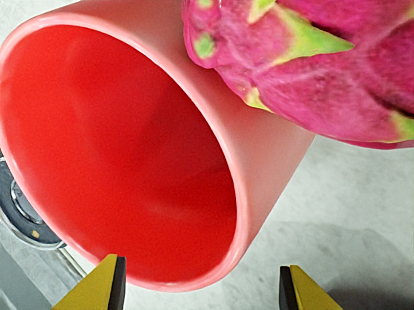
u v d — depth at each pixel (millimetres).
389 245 391
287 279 204
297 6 253
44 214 367
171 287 336
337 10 248
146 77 405
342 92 257
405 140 266
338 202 398
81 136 383
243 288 455
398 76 250
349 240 402
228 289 462
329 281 419
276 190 320
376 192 384
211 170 387
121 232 366
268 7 258
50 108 375
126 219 370
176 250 352
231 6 264
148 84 405
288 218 419
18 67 353
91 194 376
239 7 262
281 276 206
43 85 369
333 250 410
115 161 386
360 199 390
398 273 394
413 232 381
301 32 252
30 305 1055
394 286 398
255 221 306
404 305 399
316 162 396
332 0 248
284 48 256
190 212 368
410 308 397
